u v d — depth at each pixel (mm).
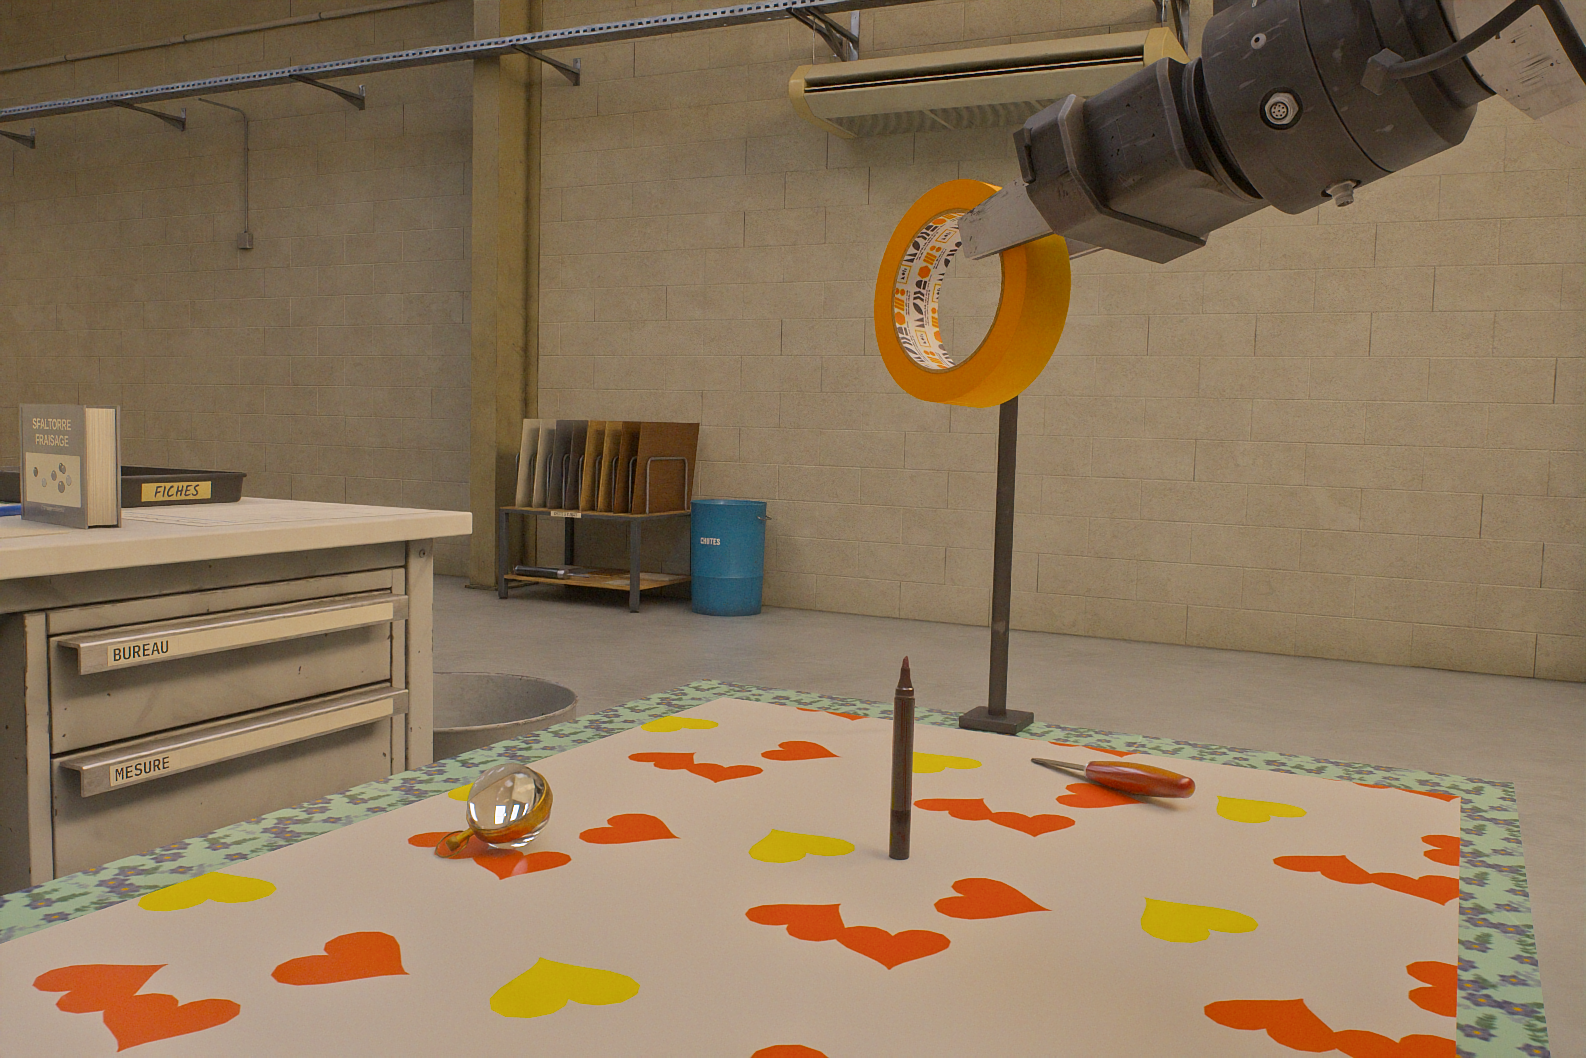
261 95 8884
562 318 7890
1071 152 534
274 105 8835
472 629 6315
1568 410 5595
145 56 9371
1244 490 6211
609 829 951
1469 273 5731
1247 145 504
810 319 7163
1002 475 1294
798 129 7123
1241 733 4528
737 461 7418
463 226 8181
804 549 7265
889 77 6266
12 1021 626
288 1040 617
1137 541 6450
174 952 713
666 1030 639
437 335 8327
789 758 1166
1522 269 5639
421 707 1466
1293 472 6108
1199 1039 643
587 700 4795
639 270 7628
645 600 7487
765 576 7384
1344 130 484
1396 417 5898
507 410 7891
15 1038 609
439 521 1431
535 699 2070
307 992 669
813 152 7092
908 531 6984
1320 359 6025
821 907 808
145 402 9590
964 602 6869
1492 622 5776
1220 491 6260
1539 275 5611
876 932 770
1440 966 738
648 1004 667
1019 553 6722
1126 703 4984
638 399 7685
